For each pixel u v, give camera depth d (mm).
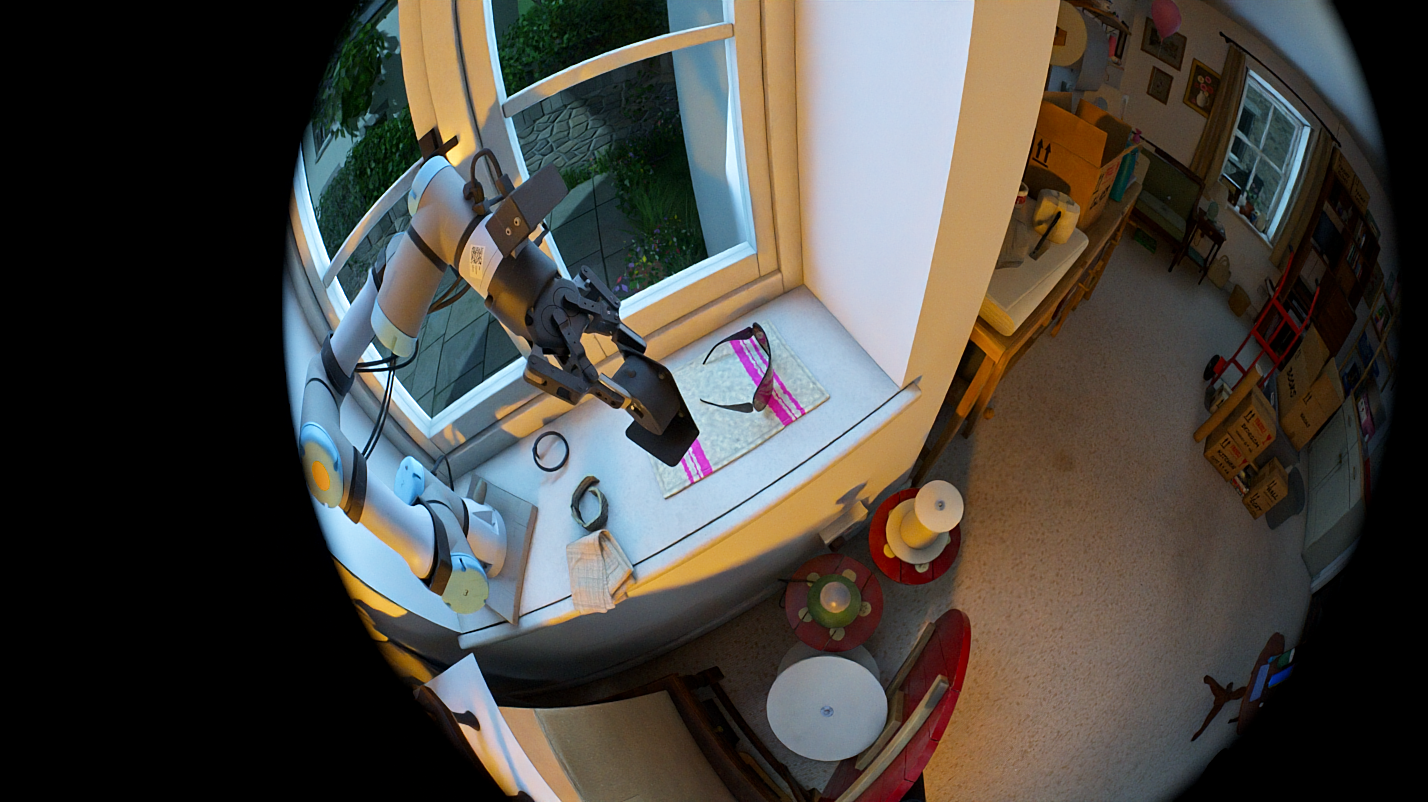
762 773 462
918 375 612
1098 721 488
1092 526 1116
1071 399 1565
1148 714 386
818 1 377
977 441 1440
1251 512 836
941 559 850
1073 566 1015
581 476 437
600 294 315
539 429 475
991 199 437
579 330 269
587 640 423
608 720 241
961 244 447
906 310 497
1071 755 411
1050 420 1493
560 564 332
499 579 260
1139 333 1872
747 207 604
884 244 481
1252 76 1276
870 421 549
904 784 228
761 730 643
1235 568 676
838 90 427
